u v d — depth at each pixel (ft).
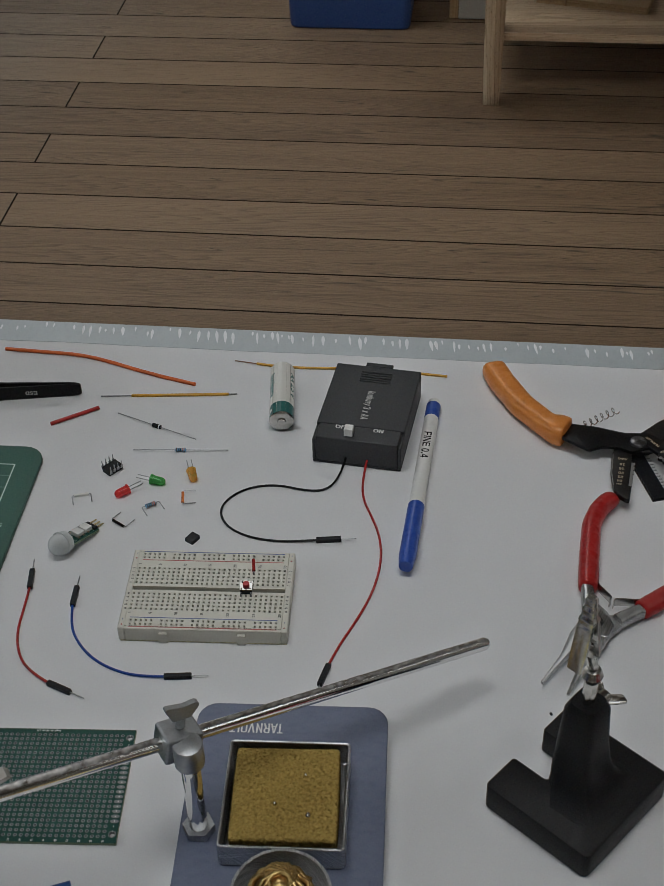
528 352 2.795
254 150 8.647
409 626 2.233
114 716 2.106
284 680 2.153
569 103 9.037
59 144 8.771
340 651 2.196
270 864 1.772
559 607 2.257
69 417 2.661
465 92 9.196
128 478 2.529
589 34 8.689
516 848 1.912
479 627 2.228
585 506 2.442
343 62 9.597
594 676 1.785
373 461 2.521
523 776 1.944
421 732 2.069
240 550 2.377
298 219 7.994
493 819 1.949
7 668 2.185
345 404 2.581
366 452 2.511
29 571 2.338
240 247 7.775
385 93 9.214
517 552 2.357
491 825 1.942
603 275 7.468
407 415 2.552
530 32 8.725
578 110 8.958
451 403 2.675
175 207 8.132
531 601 2.269
